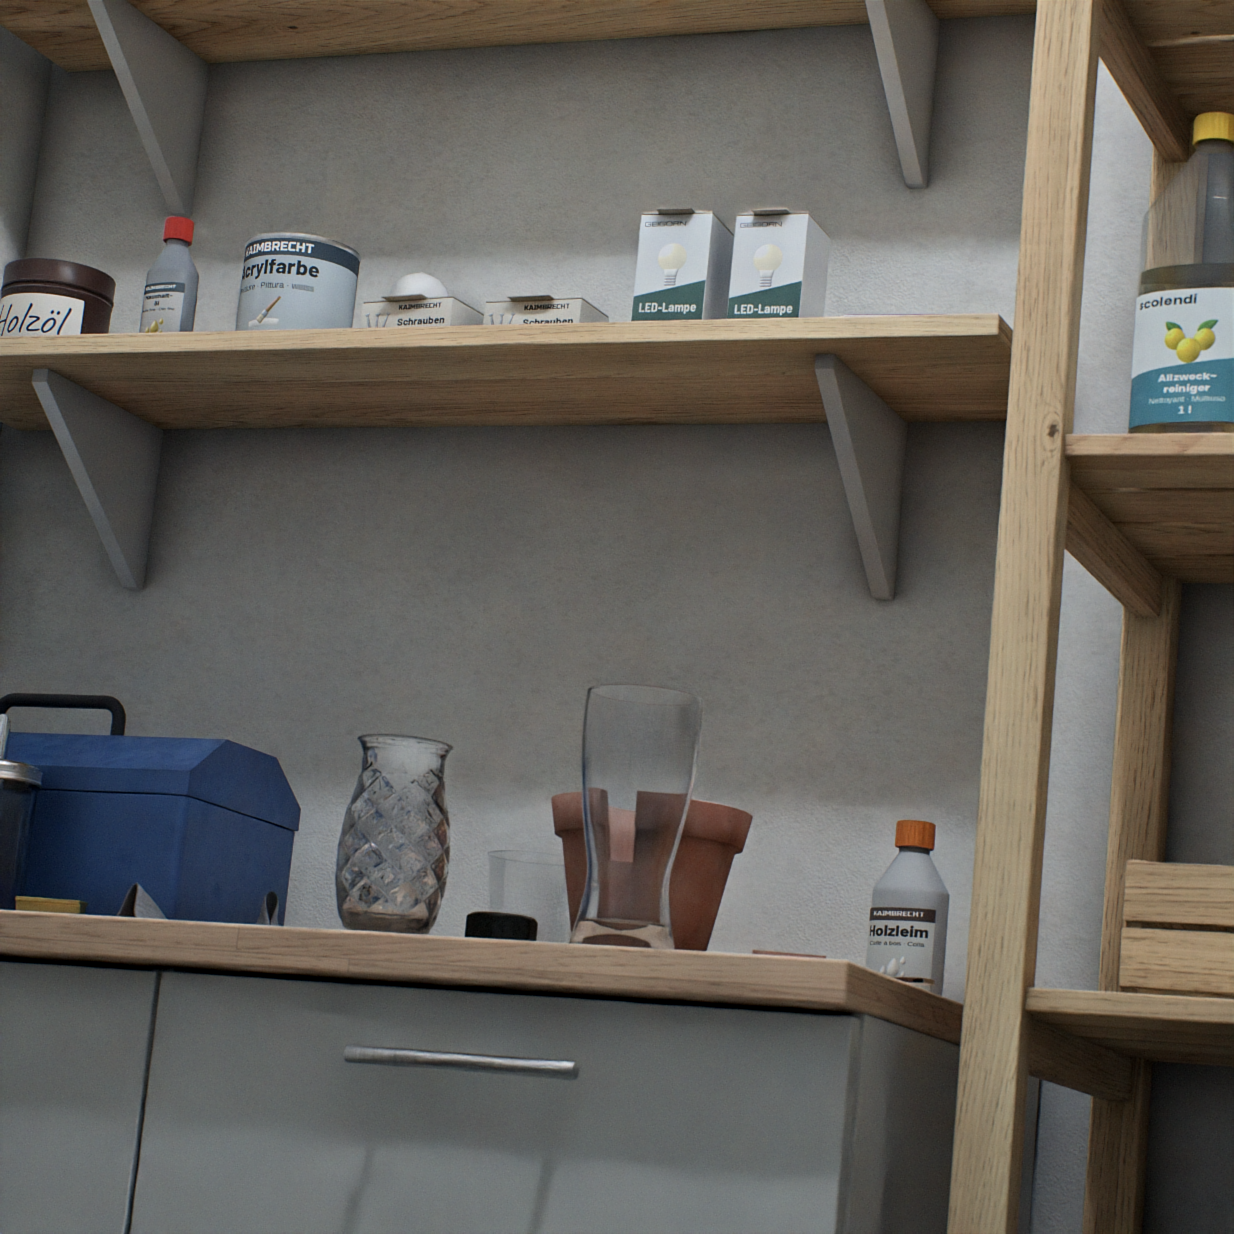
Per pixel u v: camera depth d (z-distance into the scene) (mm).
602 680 2663
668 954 2037
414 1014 2128
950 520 2578
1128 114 2598
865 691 2573
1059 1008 2049
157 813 2464
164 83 2876
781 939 2553
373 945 2117
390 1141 2114
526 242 2785
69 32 2905
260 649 2795
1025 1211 2412
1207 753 2455
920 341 2375
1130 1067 2385
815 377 2501
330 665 2765
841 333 2387
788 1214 2000
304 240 2677
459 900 2668
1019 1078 2046
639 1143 2048
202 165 2933
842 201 2678
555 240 2774
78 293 2760
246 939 2155
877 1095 2057
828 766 2570
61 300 2752
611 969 2049
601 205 2765
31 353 2664
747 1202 2011
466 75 2846
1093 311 2571
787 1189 2003
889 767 2551
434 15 2778
